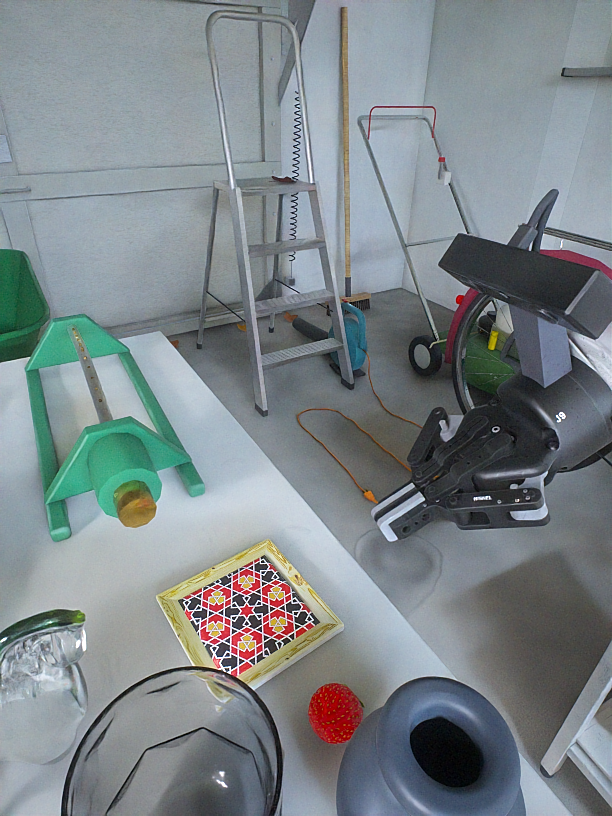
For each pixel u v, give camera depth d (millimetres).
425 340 2150
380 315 2844
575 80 2016
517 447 336
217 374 2225
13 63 1782
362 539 1410
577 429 320
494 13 2236
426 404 2030
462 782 262
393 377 2221
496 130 2381
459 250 332
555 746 871
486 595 1255
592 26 1911
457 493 356
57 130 1940
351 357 2120
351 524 1459
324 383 2167
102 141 2034
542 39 2086
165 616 364
